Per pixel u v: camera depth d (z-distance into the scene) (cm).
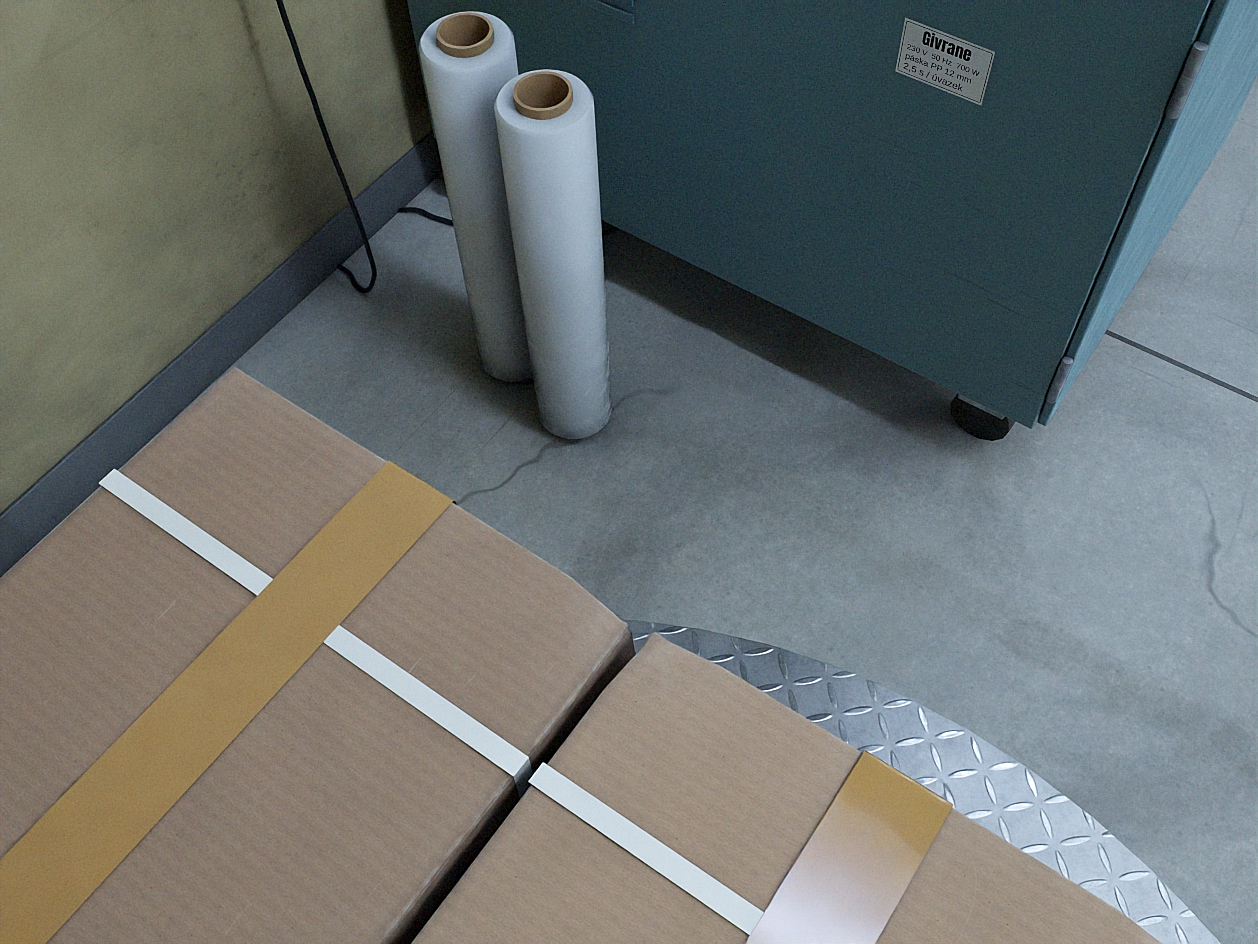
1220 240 176.9
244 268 162.2
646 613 146.3
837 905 57.3
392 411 163.6
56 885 58.6
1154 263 174.8
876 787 60.3
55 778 61.7
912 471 156.5
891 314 144.9
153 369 156.9
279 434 73.0
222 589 67.4
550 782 60.8
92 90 129.7
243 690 63.9
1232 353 165.7
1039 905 57.2
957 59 114.7
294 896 58.2
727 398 163.5
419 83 174.4
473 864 58.9
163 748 62.3
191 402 165.2
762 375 165.4
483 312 153.4
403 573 67.6
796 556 150.1
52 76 125.0
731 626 145.1
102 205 137.9
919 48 116.3
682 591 147.8
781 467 157.3
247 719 63.0
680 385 164.8
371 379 166.6
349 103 164.2
